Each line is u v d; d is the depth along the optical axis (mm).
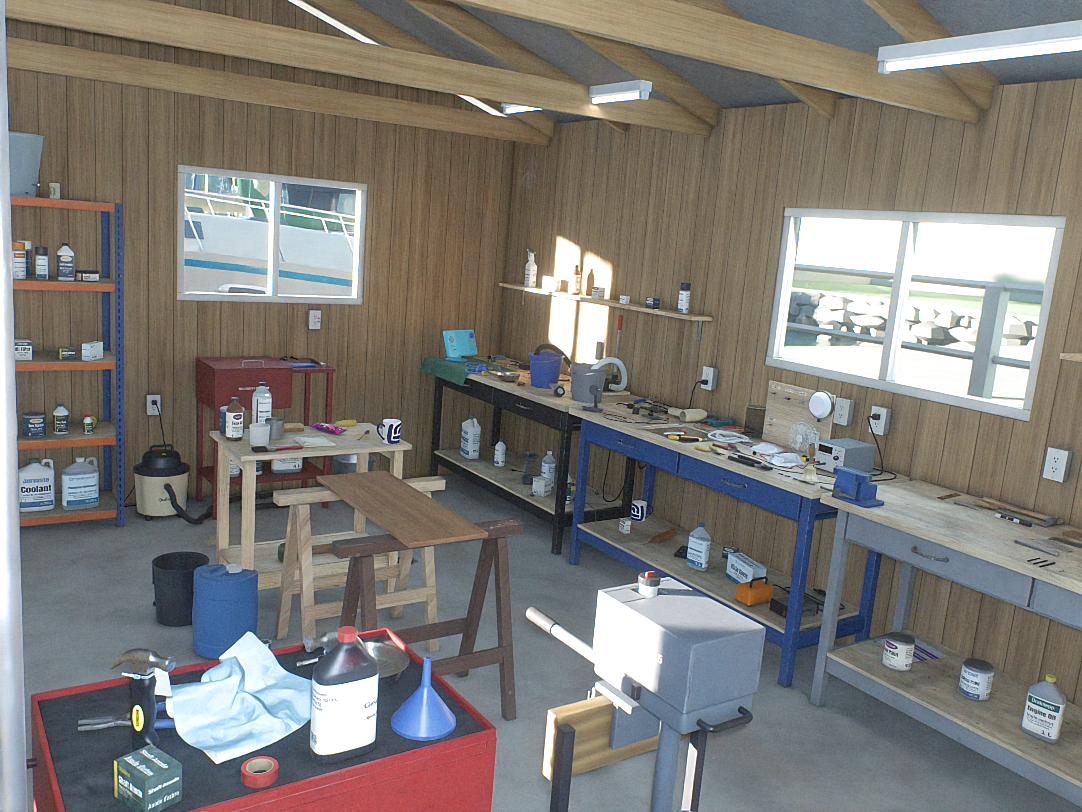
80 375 5368
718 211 4996
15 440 637
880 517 3468
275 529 5417
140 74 4819
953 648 3954
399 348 6471
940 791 3284
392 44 5494
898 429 4133
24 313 5146
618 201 5695
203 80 4994
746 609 4151
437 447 6592
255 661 1733
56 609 4149
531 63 5159
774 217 4675
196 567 4234
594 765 2148
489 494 6479
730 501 5009
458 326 6698
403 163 6212
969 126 3800
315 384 6179
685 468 4423
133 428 5590
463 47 5451
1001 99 3685
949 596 3960
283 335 5991
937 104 3596
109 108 5177
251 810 1391
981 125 3758
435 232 6446
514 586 4849
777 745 3501
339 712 1490
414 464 6724
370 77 3913
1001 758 3184
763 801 3139
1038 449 3619
